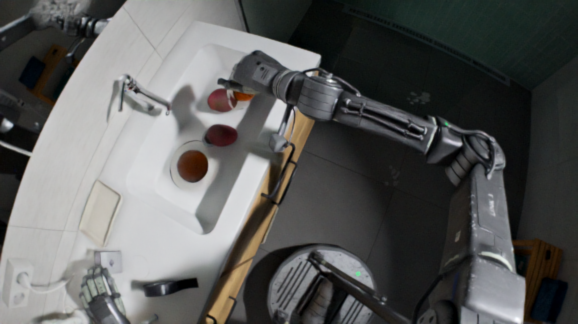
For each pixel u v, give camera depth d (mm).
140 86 609
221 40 747
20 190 379
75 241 586
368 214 1421
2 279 327
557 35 1084
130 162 648
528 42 1290
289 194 1464
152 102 607
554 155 1206
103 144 624
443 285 234
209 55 783
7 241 349
